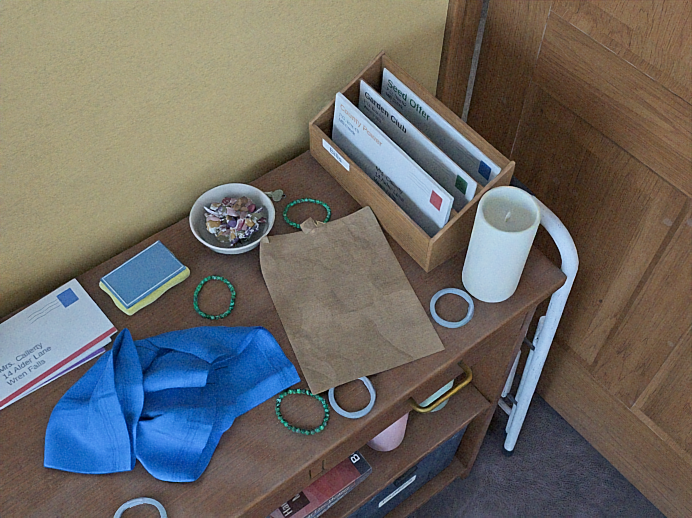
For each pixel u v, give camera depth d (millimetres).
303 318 1021
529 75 1281
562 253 1049
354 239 1095
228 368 977
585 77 1187
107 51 880
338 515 1275
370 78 1144
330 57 1129
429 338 1007
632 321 1408
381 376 977
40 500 882
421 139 1062
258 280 1055
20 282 1042
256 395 950
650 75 1091
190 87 997
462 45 1298
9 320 1004
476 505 1689
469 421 1380
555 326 1209
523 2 1206
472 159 1062
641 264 1320
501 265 970
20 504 879
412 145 1087
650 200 1216
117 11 853
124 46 890
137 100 956
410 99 1114
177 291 1043
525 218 962
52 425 914
